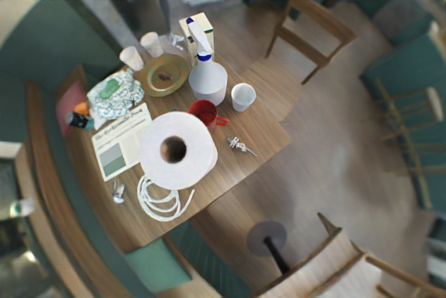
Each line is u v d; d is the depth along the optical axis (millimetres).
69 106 708
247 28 1290
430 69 475
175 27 1311
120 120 433
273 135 425
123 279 554
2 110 333
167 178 189
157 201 396
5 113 350
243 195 1127
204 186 414
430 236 899
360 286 326
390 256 983
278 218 1101
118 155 421
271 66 757
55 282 309
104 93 423
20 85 478
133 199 413
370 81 1113
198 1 1307
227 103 437
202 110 405
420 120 757
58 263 353
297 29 1289
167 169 191
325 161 1138
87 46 746
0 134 305
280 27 546
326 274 370
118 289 473
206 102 350
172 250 666
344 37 387
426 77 540
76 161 724
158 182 189
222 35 1283
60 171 613
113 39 851
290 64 1237
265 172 1142
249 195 1126
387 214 1053
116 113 428
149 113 439
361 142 1147
